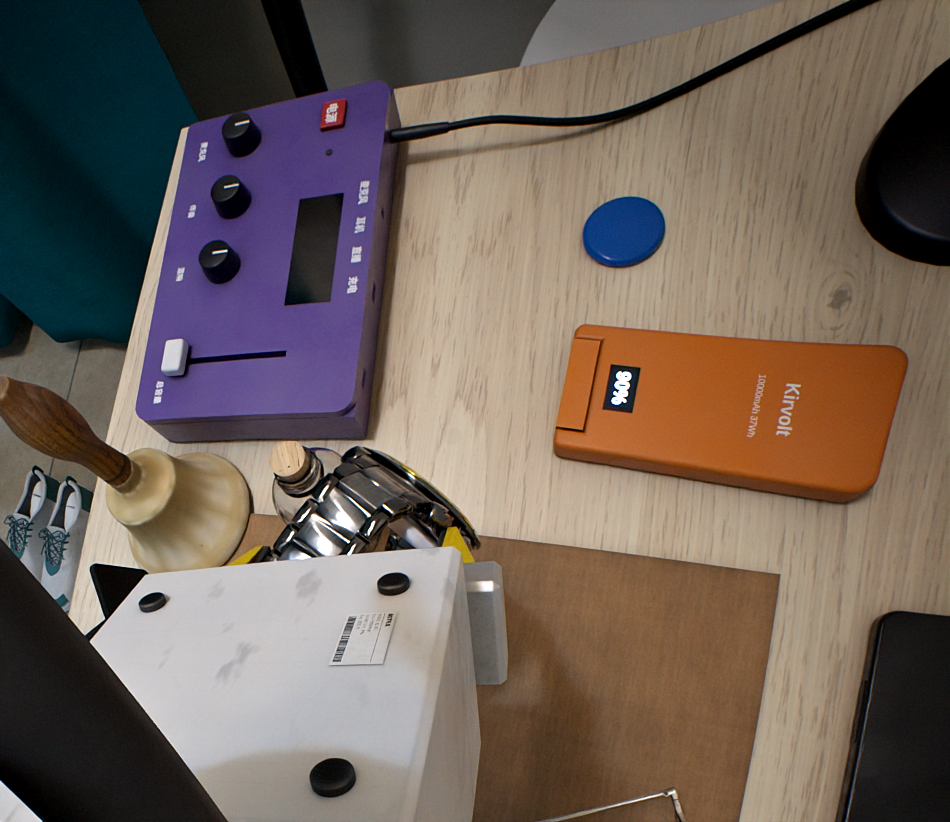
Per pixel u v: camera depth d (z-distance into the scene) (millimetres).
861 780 253
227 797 94
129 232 1123
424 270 356
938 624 246
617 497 310
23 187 900
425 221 358
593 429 302
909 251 262
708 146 299
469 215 347
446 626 113
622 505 309
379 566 134
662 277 305
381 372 363
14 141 854
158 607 146
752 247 289
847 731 263
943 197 253
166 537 370
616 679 302
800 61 286
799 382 266
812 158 281
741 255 291
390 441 359
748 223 290
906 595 258
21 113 853
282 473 268
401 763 89
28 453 1446
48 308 1232
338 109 342
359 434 358
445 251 352
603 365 301
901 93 271
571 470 319
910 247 261
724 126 297
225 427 376
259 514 382
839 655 267
